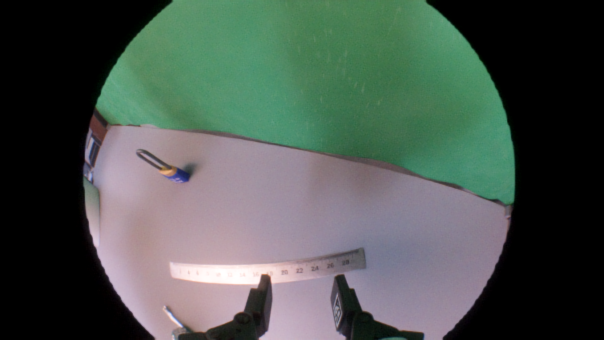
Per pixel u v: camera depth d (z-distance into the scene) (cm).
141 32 6.9
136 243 24.1
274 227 23.6
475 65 5.3
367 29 8.3
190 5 6.6
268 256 22.2
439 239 20.0
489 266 14.2
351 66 11.9
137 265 22.3
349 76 13.0
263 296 9.5
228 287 20.9
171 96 21.5
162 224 25.1
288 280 20.8
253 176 26.4
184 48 12.2
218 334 6.0
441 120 13.2
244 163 27.3
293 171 26.1
